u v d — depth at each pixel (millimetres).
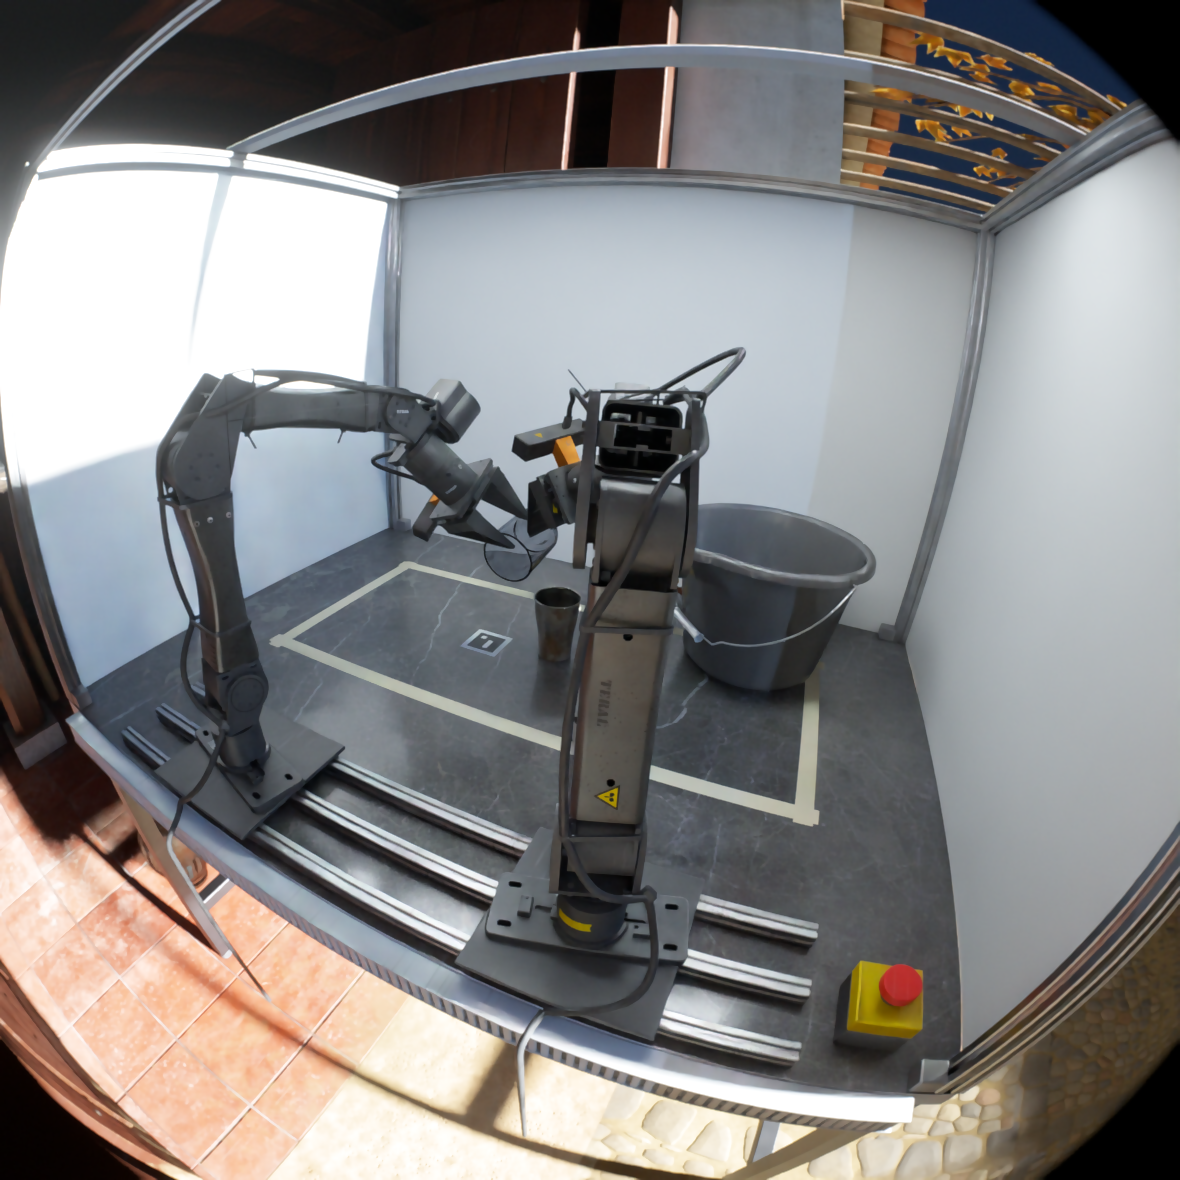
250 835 547
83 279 544
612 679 401
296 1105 753
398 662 915
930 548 1015
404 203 1129
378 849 565
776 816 668
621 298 1072
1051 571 513
